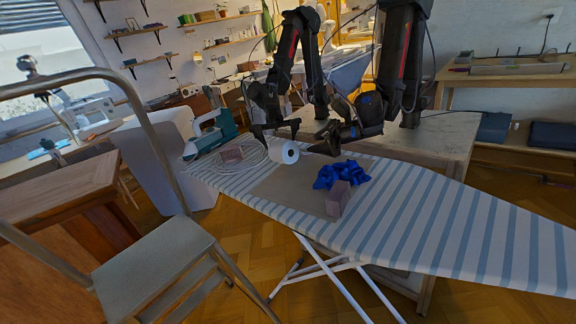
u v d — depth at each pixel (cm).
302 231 52.3
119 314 56.2
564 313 100.6
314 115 107.0
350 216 52.3
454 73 158.1
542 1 147.6
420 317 109.7
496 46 171.5
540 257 37.2
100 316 123.1
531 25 155.6
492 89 185.7
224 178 77.3
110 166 115.0
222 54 361.1
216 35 347.1
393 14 53.4
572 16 143.2
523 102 177.8
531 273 35.5
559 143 141.3
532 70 130.2
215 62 355.8
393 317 111.9
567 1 141.5
